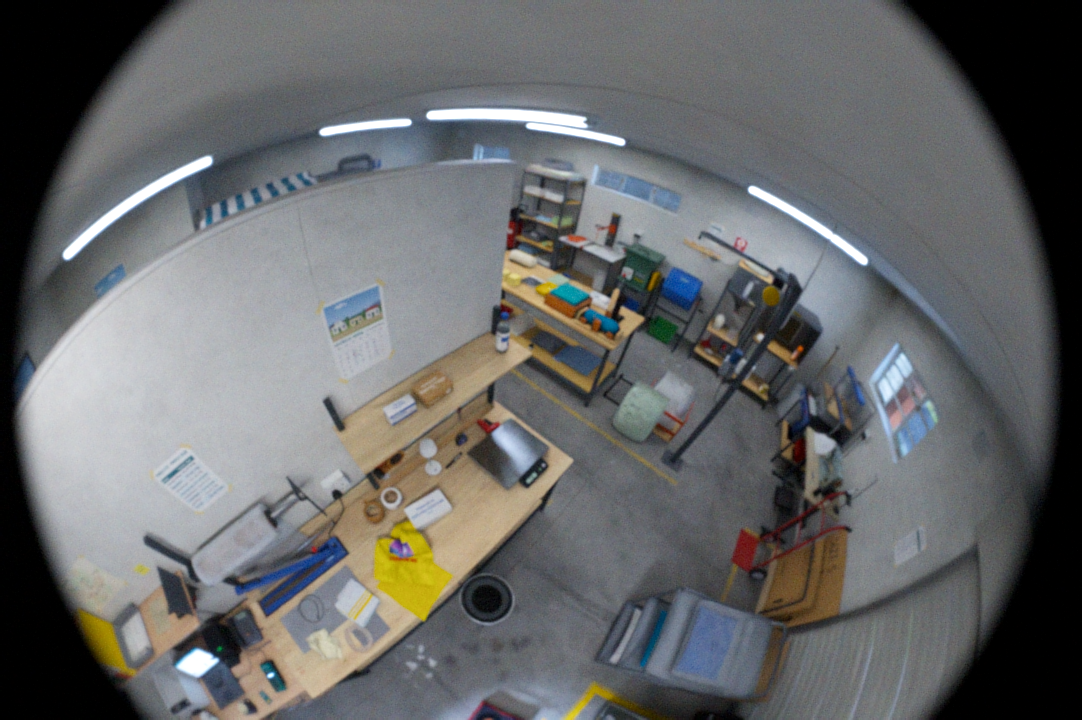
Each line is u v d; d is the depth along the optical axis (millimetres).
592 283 5072
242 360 632
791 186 892
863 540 1263
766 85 179
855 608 885
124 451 277
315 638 787
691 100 399
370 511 1353
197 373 502
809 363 3391
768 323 3510
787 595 1592
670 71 279
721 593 1922
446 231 1051
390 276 968
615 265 4872
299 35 119
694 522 2438
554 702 1275
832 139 202
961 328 353
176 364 429
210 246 407
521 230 5434
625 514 2455
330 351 915
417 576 1167
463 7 156
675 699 1249
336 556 1103
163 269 307
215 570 538
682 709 1170
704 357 4379
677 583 2008
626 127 1413
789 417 3499
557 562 2093
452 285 1246
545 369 3417
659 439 3110
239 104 272
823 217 1253
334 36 160
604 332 2770
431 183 868
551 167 4090
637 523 2401
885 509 1187
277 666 649
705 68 217
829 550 1577
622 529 2350
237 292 536
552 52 317
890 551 892
